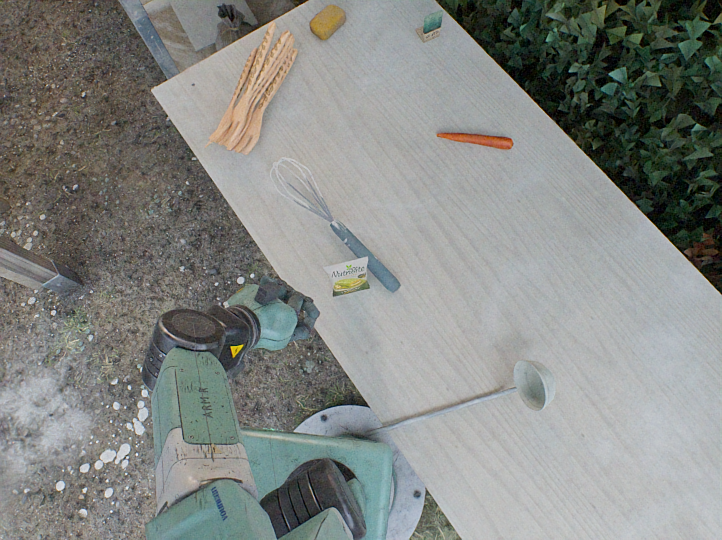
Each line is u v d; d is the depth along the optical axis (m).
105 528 1.563
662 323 0.981
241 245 1.853
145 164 1.963
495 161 1.097
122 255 1.846
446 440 0.919
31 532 1.561
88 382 1.704
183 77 1.175
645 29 1.017
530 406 0.894
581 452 0.910
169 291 1.801
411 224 1.053
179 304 1.786
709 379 0.947
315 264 1.028
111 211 1.902
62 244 1.862
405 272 1.020
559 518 0.877
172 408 0.415
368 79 1.167
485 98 1.147
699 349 0.965
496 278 1.014
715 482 0.891
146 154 1.977
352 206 1.067
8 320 1.774
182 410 0.412
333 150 1.110
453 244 1.038
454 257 1.029
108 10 2.206
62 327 1.764
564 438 0.918
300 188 1.082
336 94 1.155
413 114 1.136
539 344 0.972
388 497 0.804
